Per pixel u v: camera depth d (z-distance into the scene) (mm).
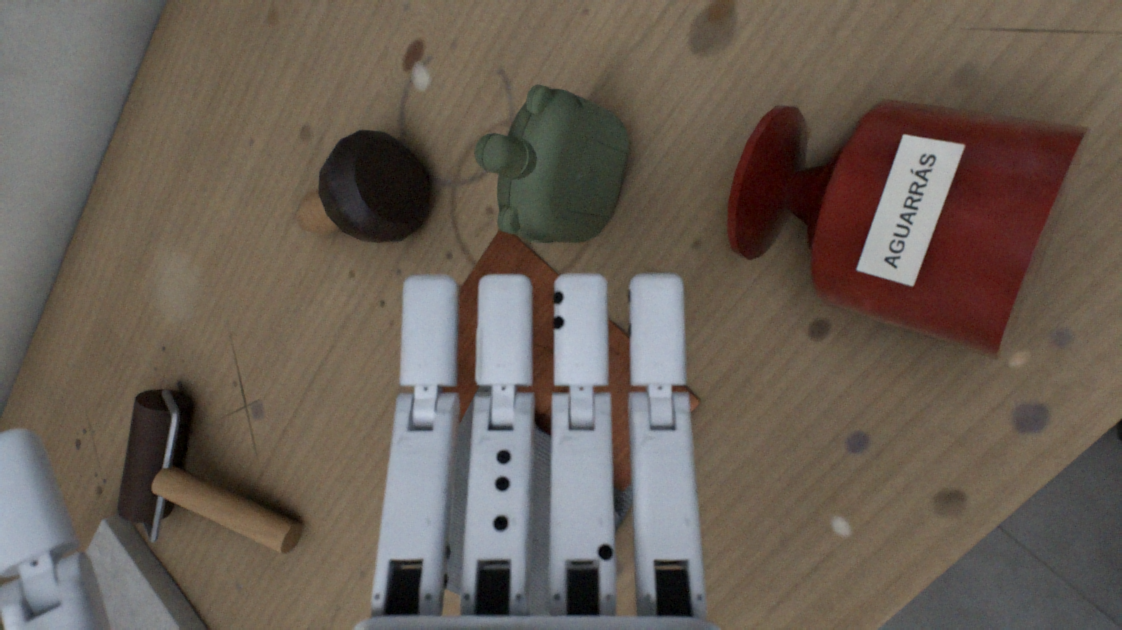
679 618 140
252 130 509
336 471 498
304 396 506
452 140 433
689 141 368
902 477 335
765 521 365
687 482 162
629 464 394
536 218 309
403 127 449
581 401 173
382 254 464
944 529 328
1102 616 1050
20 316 638
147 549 597
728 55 356
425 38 437
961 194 234
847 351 341
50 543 144
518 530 157
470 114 426
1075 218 297
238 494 546
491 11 414
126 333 593
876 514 341
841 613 352
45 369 651
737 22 353
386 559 155
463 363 440
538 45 403
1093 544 1049
